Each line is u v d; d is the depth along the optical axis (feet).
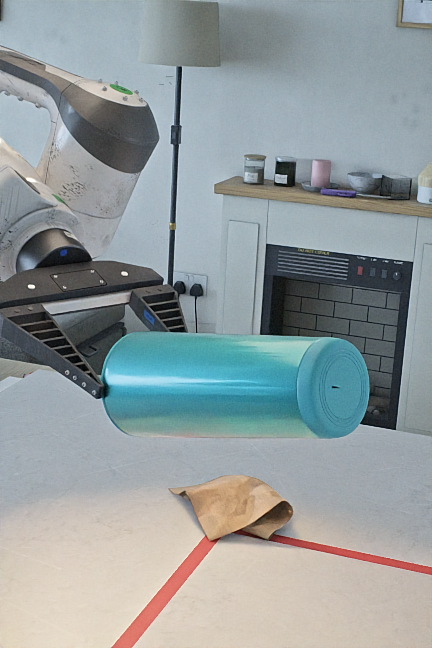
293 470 5.316
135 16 13.919
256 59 13.534
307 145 13.584
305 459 5.453
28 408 5.918
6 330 2.920
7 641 3.801
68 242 3.157
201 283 14.485
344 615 4.078
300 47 13.317
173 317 3.149
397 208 12.606
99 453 5.389
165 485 5.076
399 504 5.016
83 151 3.425
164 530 4.648
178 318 3.107
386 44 12.971
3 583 4.168
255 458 5.431
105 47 14.155
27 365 11.271
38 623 3.918
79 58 14.313
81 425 5.725
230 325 13.718
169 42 12.768
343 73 13.221
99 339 13.624
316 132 13.507
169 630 3.918
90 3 14.077
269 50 13.453
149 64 14.013
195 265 14.483
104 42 14.143
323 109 13.408
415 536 4.720
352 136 13.371
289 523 4.772
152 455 5.399
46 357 2.869
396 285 12.913
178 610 4.049
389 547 4.610
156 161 14.306
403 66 12.968
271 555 4.488
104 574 4.271
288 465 5.371
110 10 14.010
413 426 13.240
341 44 13.145
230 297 13.624
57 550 4.434
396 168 13.288
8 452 5.343
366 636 3.950
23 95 3.581
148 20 12.893
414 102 13.027
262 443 5.621
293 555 4.498
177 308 3.146
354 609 4.122
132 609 4.039
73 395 6.145
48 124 14.694
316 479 5.230
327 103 13.374
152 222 14.538
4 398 6.043
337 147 13.465
